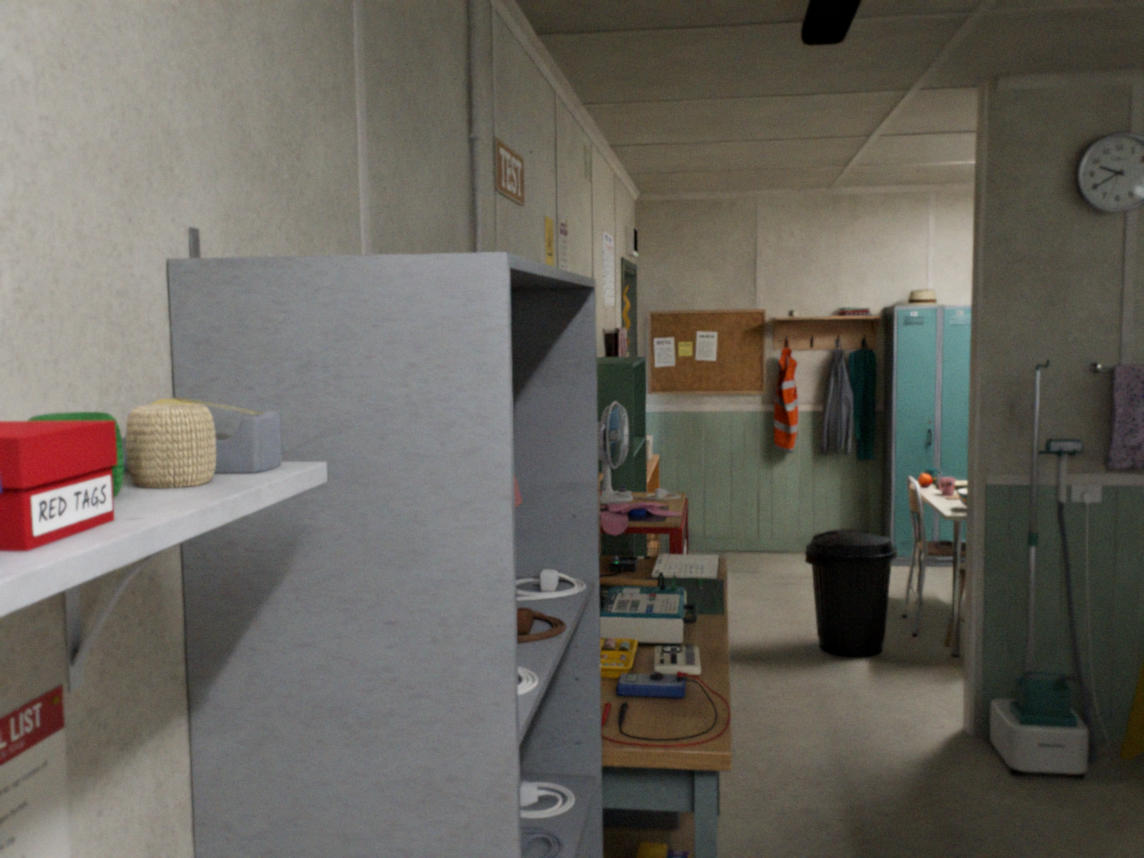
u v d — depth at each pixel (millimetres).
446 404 1261
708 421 8325
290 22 1664
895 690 5246
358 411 1275
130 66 1217
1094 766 4361
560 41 3687
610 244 6403
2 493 729
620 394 4909
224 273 1280
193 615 1327
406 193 2267
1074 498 4519
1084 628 4572
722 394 8295
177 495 960
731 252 8182
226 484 1021
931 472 6654
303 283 1269
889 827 3856
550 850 1869
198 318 1289
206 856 1357
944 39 3760
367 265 1257
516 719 1290
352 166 1937
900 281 8047
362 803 1323
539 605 1951
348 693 1312
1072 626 4322
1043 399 4506
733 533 8385
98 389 1151
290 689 1321
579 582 2092
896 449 7733
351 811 1326
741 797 4103
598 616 2155
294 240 1674
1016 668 4624
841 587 5700
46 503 751
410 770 1311
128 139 1211
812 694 5201
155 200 1267
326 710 1317
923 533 6058
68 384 1099
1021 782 4216
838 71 4212
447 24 2611
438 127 2525
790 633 6200
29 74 1042
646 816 3326
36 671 1050
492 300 1242
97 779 1152
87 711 1133
